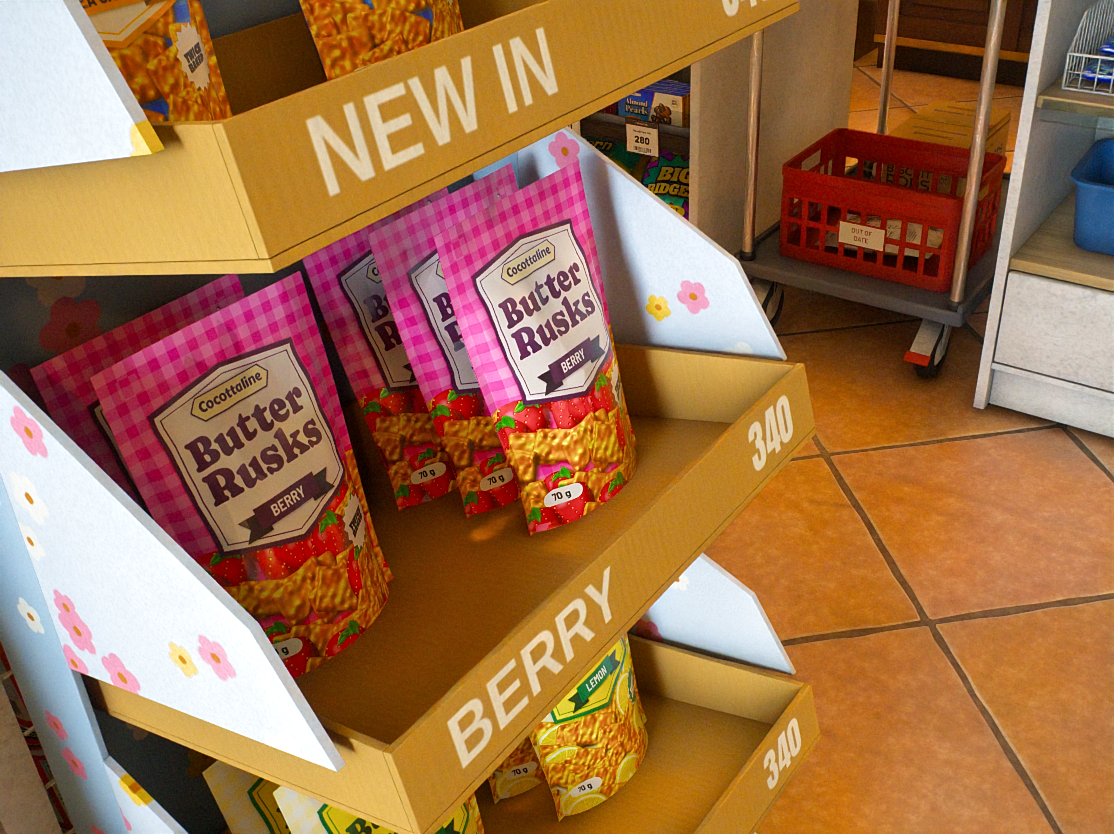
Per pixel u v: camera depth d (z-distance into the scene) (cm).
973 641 172.8
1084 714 160.1
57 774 73.5
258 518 62.8
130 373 58.2
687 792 87.8
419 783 51.2
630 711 90.8
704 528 67.7
